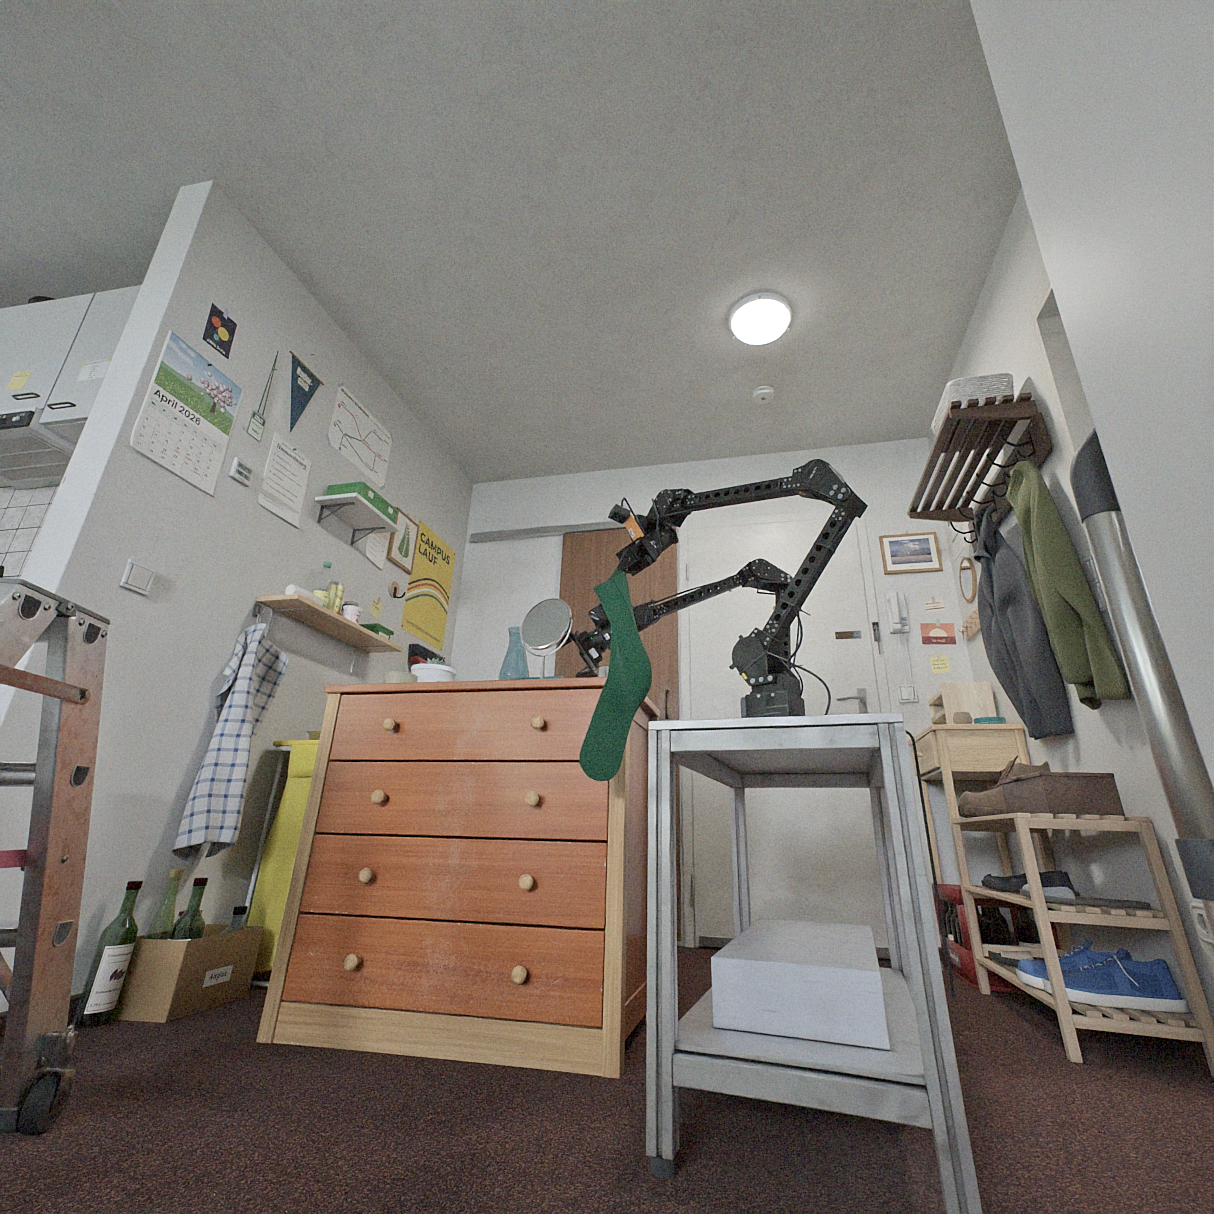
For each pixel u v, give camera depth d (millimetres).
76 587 1644
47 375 2252
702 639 3243
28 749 1522
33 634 976
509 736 1571
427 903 1463
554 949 1367
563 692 1583
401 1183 880
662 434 3448
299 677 2392
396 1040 1373
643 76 1830
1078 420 1874
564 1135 1019
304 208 2245
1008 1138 1072
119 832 1712
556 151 2033
